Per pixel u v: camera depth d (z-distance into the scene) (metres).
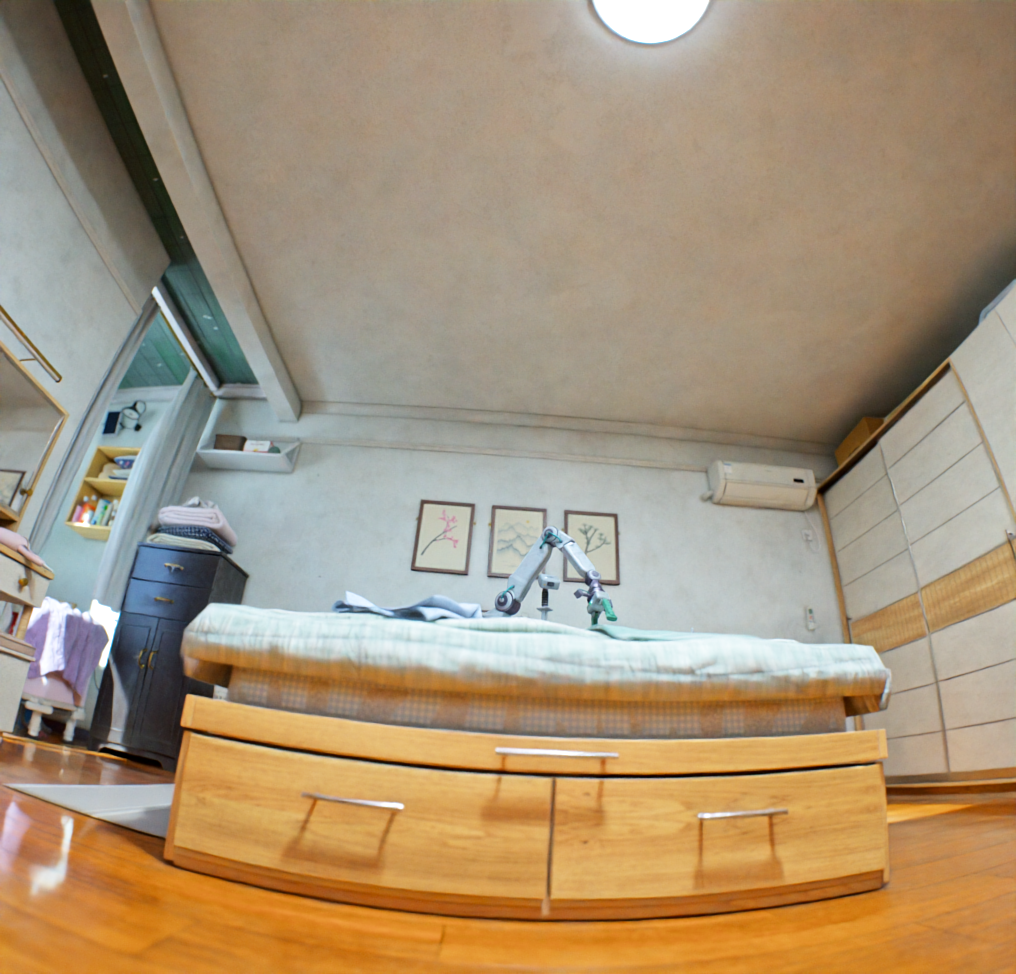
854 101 1.675
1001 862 0.827
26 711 2.591
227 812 0.903
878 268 2.423
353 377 3.679
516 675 1.034
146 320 2.900
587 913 0.864
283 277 2.857
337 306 3.067
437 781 0.961
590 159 2.148
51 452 2.115
